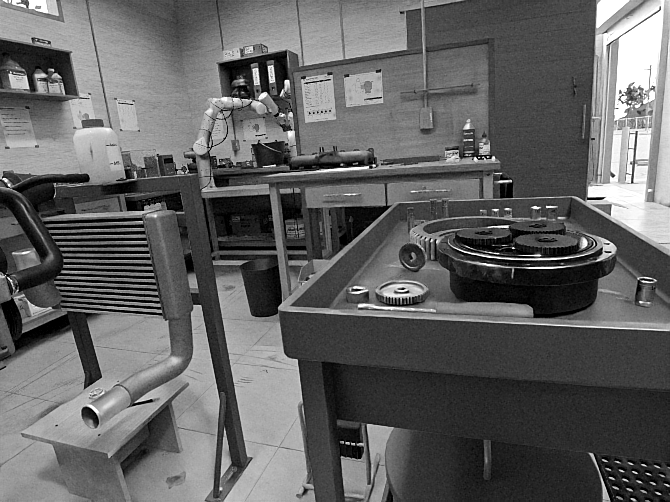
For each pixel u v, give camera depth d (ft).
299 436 4.771
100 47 11.020
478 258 1.578
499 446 1.994
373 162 7.859
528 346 1.129
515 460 1.895
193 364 6.681
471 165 6.048
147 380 3.501
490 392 1.378
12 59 8.764
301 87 8.338
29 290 3.774
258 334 7.611
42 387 6.295
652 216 14.314
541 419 1.346
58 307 4.136
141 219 3.466
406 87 7.693
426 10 11.255
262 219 13.924
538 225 1.815
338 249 10.799
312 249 9.002
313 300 1.616
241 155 14.599
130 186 3.741
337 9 12.195
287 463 4.361
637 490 3.545
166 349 7.299
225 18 13.382
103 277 3.814
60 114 9.945
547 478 1.782
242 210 15.217
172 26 13.763
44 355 7.425
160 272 3.535
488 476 1.791
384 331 1.261
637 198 18.060
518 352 1.143
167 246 3.495
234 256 13.746
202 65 14.116
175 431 4.556
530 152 11.416
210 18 13.547
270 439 4.759
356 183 6.812
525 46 10.735
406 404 1.498
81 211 8.554
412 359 1.256
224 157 14.843
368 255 2.489
